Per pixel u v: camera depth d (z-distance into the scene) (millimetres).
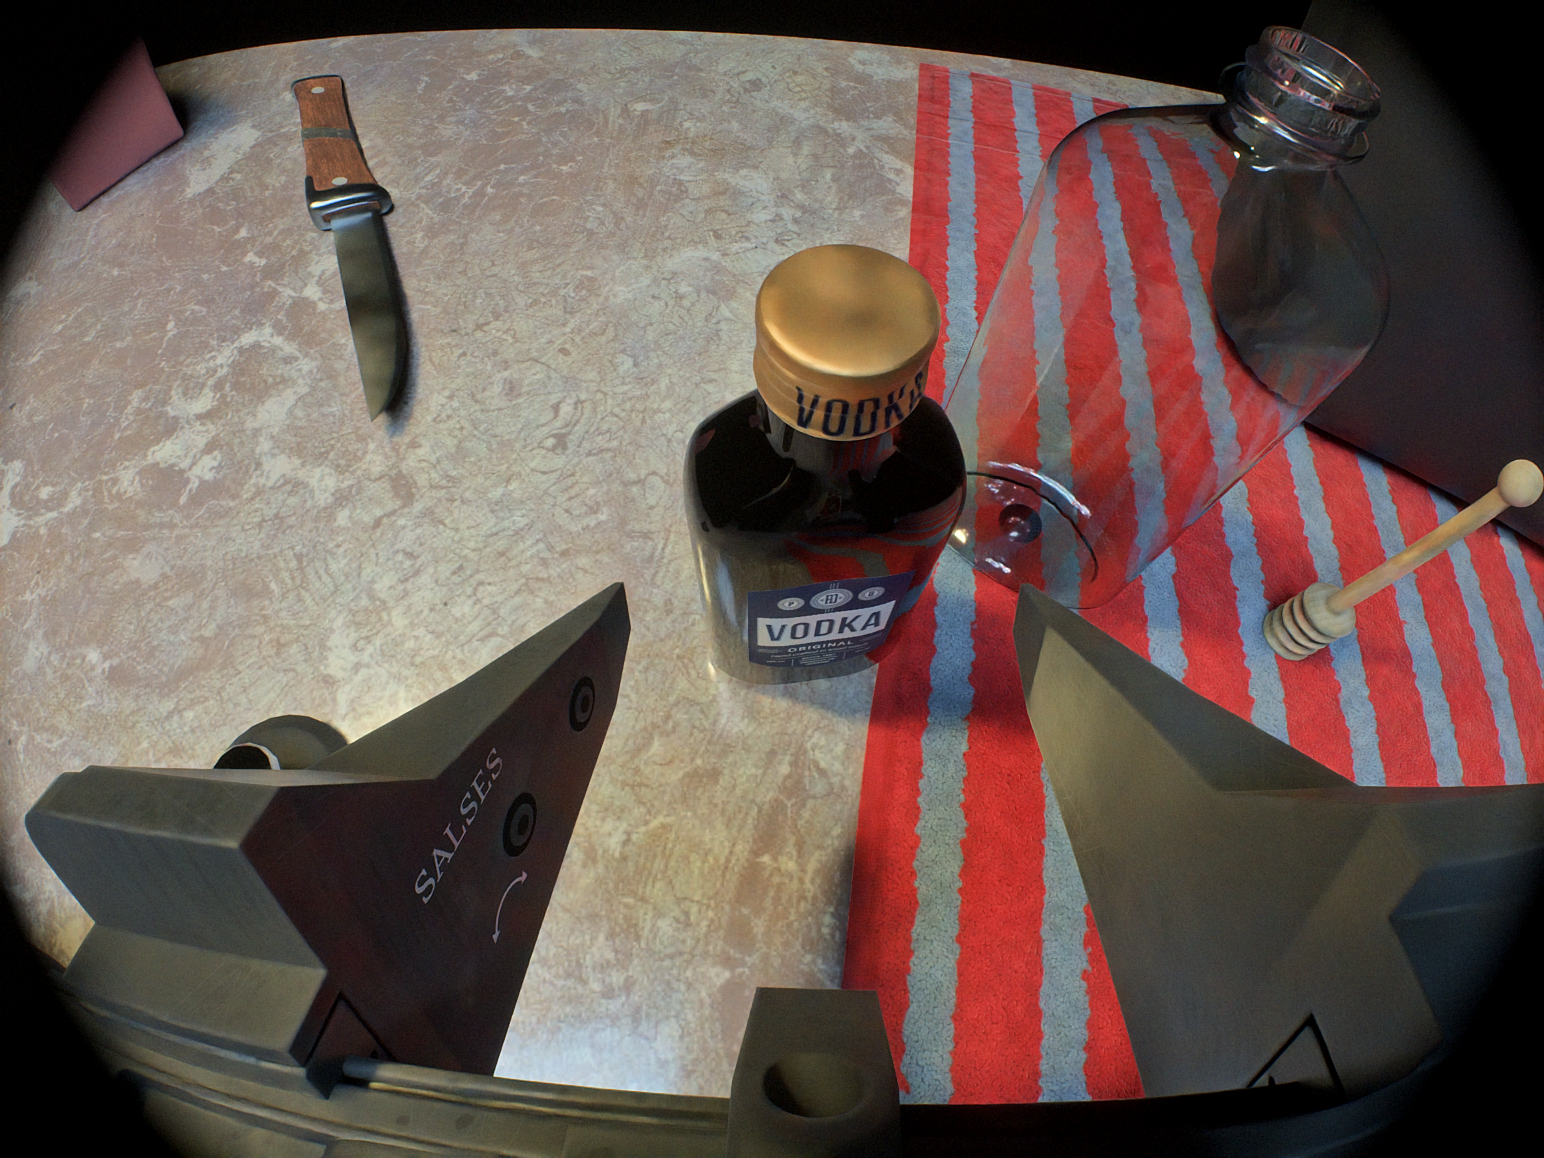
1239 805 66
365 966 64
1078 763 100
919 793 219
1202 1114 54
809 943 200
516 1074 180
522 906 95
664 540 255
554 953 195
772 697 232
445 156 347
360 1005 63
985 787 221
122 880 54
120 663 220
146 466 255
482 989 86
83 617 226
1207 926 71
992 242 337
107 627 226
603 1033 186
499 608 240
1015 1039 190
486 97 373
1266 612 256
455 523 253
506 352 290
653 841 210
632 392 284
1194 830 74
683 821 213
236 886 52
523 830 93
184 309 292
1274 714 238
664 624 241
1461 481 268
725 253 324
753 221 335
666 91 383
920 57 419
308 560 243
